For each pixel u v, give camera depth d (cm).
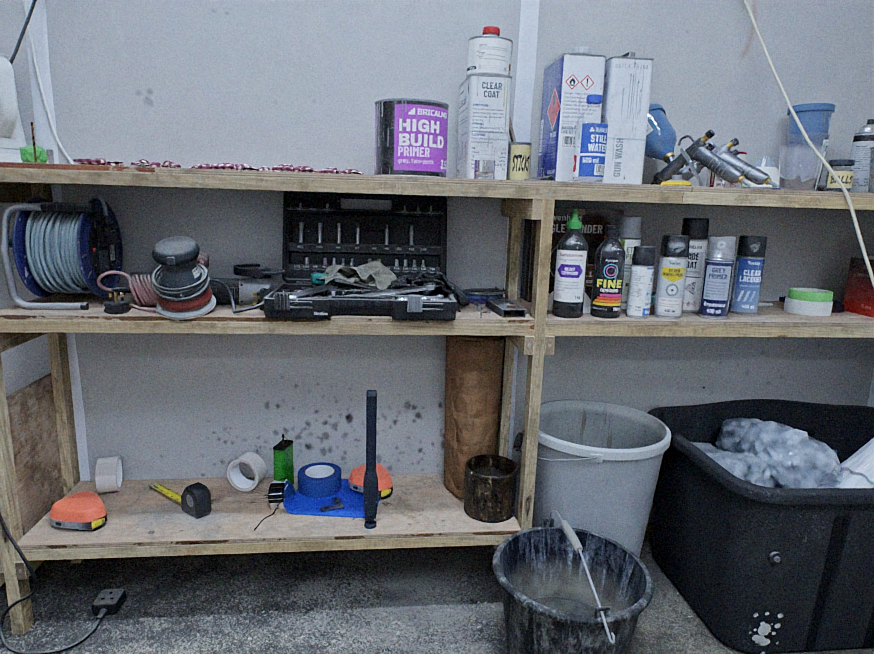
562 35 156.0
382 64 152.7
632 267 141.4
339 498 159.3
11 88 130.5
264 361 165.3
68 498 145.4
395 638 142.3
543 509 154.5
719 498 139.3
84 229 130.5
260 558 172.0
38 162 130.8
